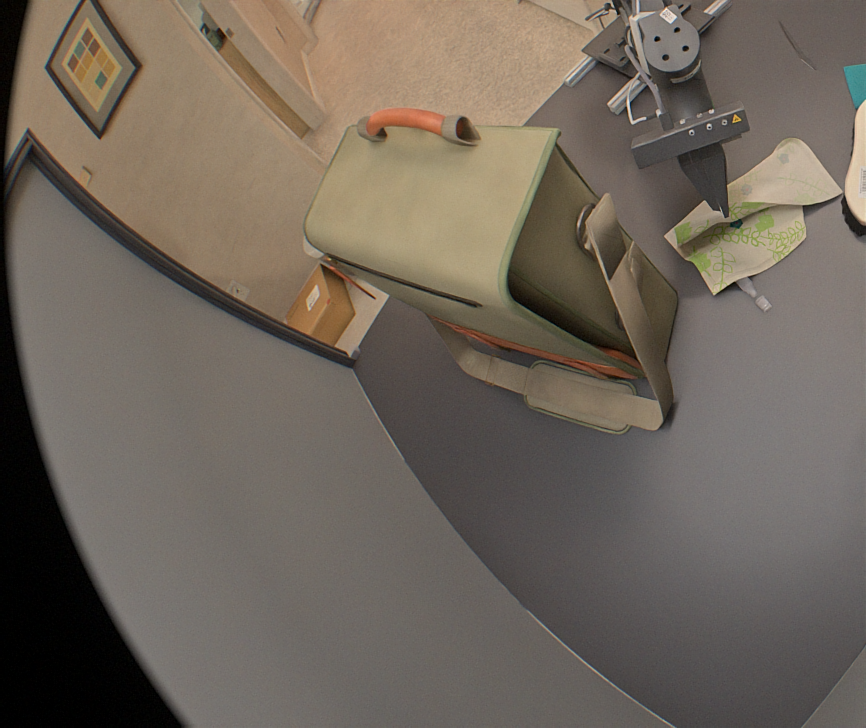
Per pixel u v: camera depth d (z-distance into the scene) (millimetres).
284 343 383
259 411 248
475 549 424
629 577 434
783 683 375
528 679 276
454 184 286
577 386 538
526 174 292
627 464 505
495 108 1794
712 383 558
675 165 711
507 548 433
